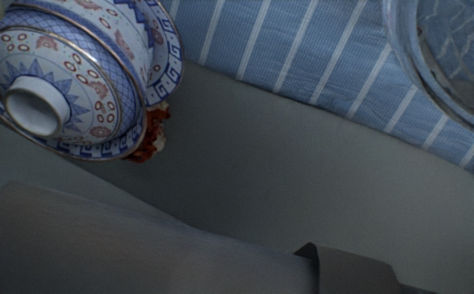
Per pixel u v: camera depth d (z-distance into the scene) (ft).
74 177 2.279
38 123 1.742
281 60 1.860
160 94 1.875
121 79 1.679
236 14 1.821
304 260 0.245
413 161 1.929
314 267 0.242
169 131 2.112
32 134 1.745
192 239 0.237
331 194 2.075
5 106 1.720
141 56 1.727
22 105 1.730
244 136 2.044
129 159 2.127
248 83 1.930
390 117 1.864
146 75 1.751
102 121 1.728
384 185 2.003
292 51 1.836
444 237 2.048
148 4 1.739
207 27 1.866
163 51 1.814
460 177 1.915
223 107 2.006
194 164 2.159
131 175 2.260
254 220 2.221
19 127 1.746
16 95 1.710
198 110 2.037
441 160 1.902
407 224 2.059
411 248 2.107
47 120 1.729
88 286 0.209
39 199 0.234
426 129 1.854
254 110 1.982
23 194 0.235
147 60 1.758
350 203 2.074
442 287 2.160
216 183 2.177
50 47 1.653
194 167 2.165
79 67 1.658
